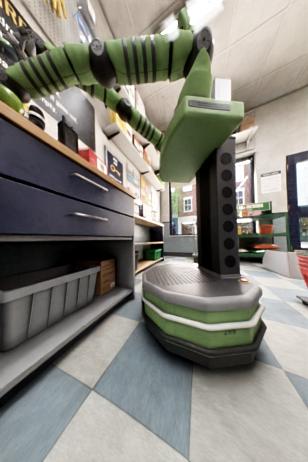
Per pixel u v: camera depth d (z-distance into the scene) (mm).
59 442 302
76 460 280
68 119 1060
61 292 578
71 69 487
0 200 324
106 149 1431
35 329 503
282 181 2356
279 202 2357
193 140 582
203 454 281
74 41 1157
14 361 407
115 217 724
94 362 462
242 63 1973
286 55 1946
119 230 754
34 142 393
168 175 882
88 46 465
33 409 357
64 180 465
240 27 1684
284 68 2073
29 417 344
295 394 380
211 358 402
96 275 768
